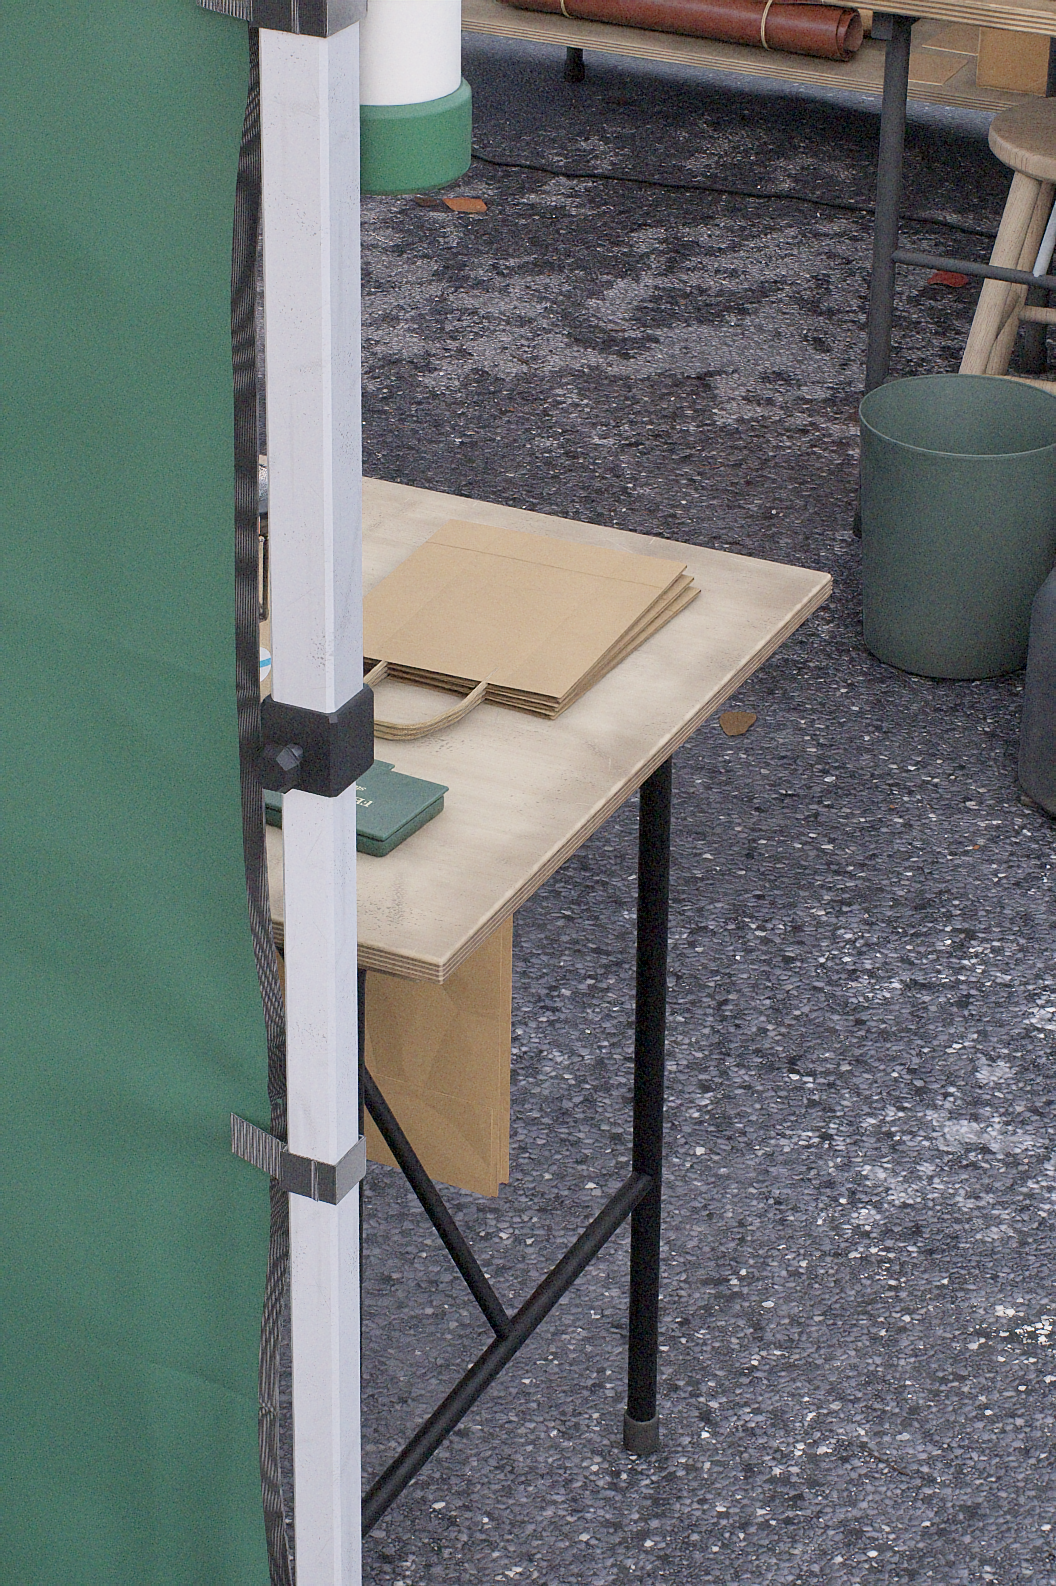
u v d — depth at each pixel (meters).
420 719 2.376
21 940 2.048
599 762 2.327
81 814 1.985
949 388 4.229
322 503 1.790
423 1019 2.800
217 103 1.759
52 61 1.792
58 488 1.912
